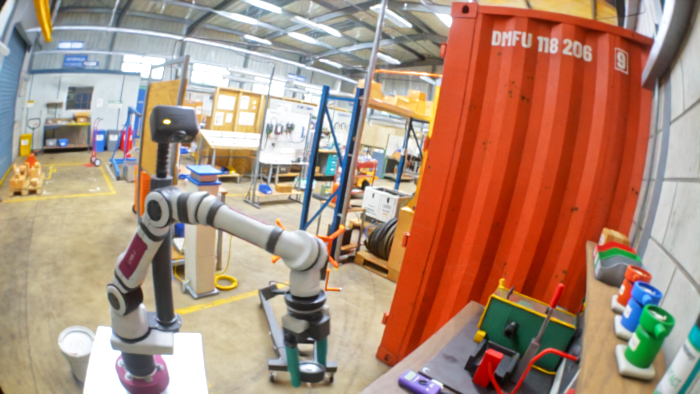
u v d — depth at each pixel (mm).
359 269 3913
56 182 4292
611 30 1171
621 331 425
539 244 1594
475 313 1502
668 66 703
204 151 7487
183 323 2194
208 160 6883
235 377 1816
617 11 2886
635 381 291
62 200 3651
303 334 499
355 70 18884
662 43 588
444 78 1878
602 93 1299
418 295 2091
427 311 2083
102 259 2638
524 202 1668
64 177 4685
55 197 3657
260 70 15191
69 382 1109
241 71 5975
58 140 6627
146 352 619
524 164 1656
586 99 1383
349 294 3268
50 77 5708
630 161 1250
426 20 10892
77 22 7394
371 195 5364
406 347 2165
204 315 2379
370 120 18337
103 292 2159
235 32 12839
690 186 485
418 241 2070
